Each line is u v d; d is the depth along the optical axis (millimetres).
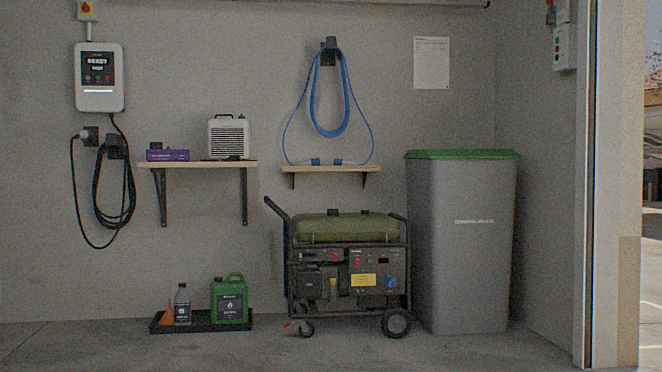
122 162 3356
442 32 3555
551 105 2926
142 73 3349
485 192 3012
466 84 3587
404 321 2996
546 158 2981
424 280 3167
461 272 3028
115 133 3246
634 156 2560
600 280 2565
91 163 3336
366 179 3536
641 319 3336
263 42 3426
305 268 3109
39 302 3333
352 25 3486
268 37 3428
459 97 3585
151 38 3347
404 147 3556
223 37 3396
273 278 3492
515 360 2677
